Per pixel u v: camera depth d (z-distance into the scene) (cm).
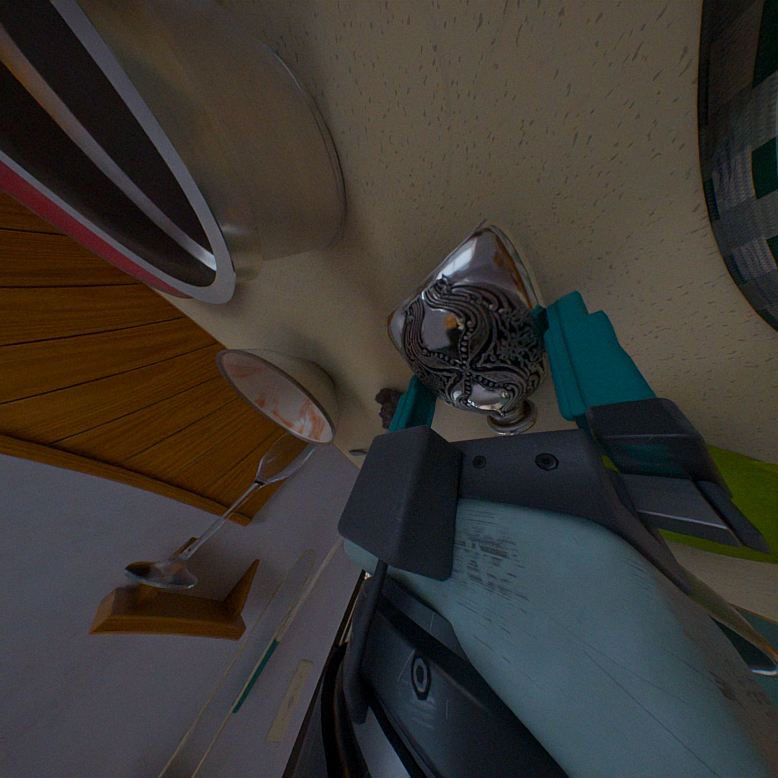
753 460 11.6
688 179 8.6
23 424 51.9
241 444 73.2
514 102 8.7
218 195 7.0
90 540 55.6
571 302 8.7
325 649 89.8
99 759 57.9
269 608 76.6
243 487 72.2
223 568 68.8
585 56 8.0
